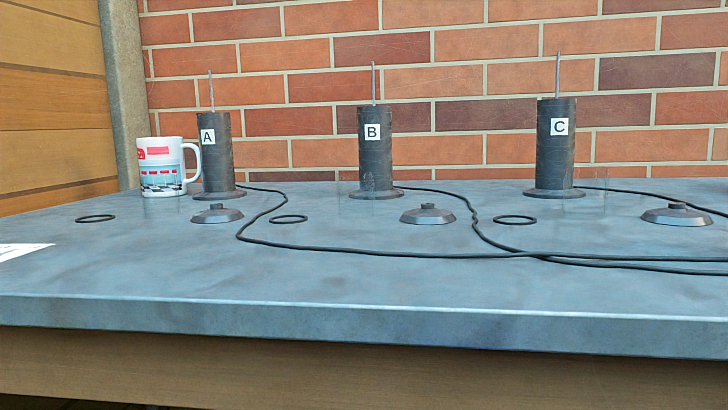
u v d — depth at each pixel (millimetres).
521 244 498
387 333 346
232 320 366
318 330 355
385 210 714
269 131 1146
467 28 1031
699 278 379
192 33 1138
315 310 353
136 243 558
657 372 357
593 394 368
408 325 342
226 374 422
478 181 1010
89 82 1035
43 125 918
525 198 779
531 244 497
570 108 758
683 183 886
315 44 1092
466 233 554
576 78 1010
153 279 422
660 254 447
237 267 449
